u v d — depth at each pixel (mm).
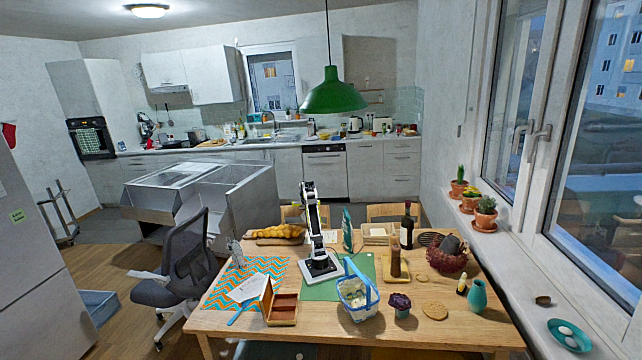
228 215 2651
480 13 1729
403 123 4066
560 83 1058
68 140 4100
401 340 1140
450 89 2353
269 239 1885
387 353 1399
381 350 1416
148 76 3952
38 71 3746
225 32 3944
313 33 3804
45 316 1796
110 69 4124
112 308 2413
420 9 3389
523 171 1321
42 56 3799
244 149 3887
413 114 4005
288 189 4018
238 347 1501
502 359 1151
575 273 1013
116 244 3508
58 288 1877
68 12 2673
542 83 1162
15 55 3501
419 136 3513
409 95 3922
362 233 1760
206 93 3931
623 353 854
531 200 1265
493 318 1198
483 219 1478
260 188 3035
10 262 1628
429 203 3243
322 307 1332
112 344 2142
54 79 3880
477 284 1226
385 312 1274
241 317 1318
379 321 1232
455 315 1228
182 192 2846
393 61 3800
